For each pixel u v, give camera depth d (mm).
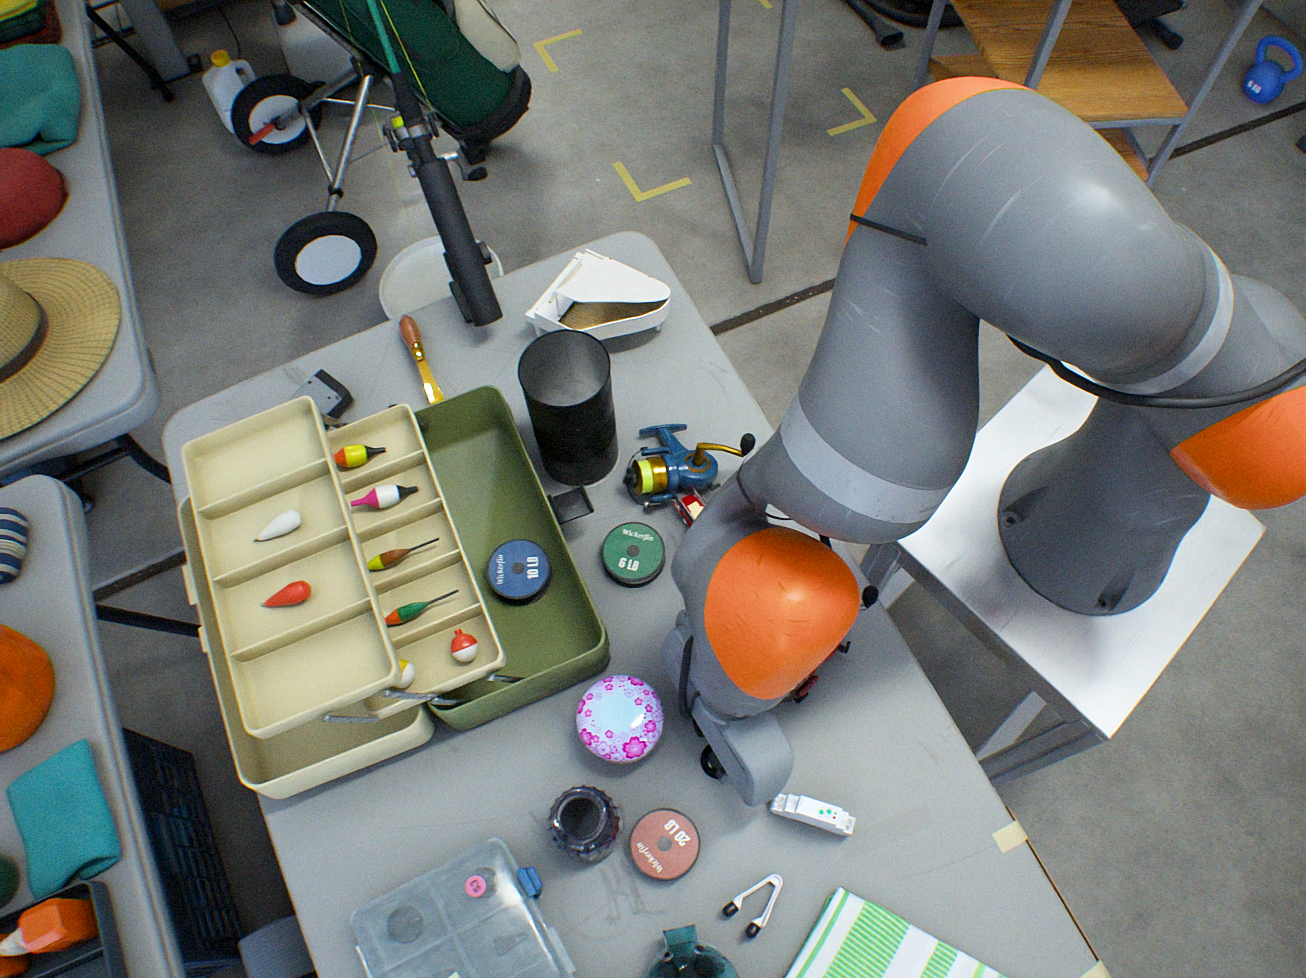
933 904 914
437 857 928
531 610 1053
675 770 976
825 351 617
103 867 899
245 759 885
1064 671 1044
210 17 2705
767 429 1171
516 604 1052
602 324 1144
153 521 1893
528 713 1001
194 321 2139
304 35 2341
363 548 964
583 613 1053
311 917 894
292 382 1193
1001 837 945
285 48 2356
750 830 948
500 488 1123
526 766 975
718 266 2229
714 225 2291
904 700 1015
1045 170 465
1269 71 2516
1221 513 1141
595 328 1143
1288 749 1704
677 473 1087
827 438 611
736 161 2398
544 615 1050
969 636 1813
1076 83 1899
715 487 1103
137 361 1209
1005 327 518
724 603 730
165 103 2512
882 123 2483
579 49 2608
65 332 1222
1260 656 1794
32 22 1483
